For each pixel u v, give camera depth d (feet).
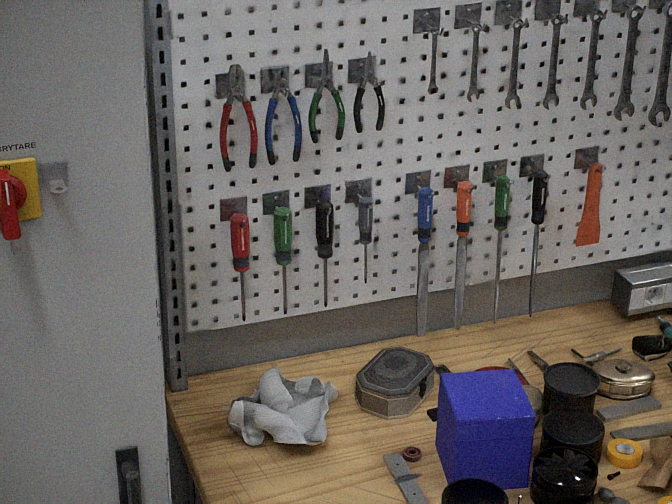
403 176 7.516
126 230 5.462
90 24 4.978
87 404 5.819
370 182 7.448
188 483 8.296
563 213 8.065
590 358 8.018
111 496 6.118
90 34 4.997
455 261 7.951
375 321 8.188
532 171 7.784
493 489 6.638
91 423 5.876
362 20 7.141
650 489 6.986
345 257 7.650
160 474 6.156
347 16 6.898
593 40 7.355
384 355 7.693
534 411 7.348
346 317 8.093
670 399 7.722
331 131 7.204
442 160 7.556
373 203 7.534
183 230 7.181
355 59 7.031
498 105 7.507
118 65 5.097
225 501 6.830
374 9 6.934
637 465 7.153
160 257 7.324
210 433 7.342
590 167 7.800
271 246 7.432
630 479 7.057
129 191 5.379
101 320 5.632
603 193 8.099
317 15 6.835
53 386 5.710
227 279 7.437
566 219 8.096
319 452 7.210
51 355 5.630
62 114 5.115
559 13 7.342
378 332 8.239
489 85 7.419
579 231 7.996
